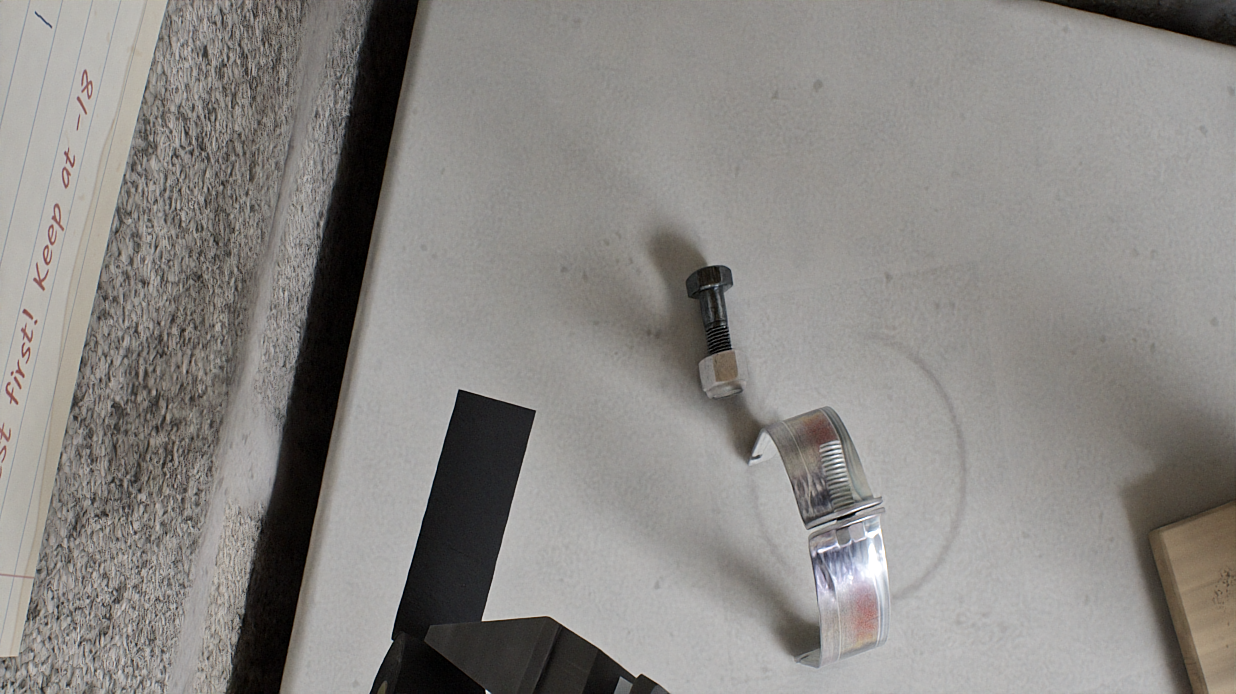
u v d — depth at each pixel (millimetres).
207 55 488
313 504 744
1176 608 604
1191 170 652
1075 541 621
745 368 623
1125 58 663
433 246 650
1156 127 656
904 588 618
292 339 656
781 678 611
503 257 648
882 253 647
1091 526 622
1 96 343
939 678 610
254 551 652
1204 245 645
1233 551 603
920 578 619
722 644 614
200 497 557
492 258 648
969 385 634
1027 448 629
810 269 645
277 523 686
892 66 664
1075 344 637
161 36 446
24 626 414
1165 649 612
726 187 653
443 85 664
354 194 732
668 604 618
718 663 613
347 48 671
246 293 575
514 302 644
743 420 633
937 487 626
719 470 629
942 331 639
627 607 618
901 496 625
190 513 548
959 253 646
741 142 657
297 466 699
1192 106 658
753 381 636
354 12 674
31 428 389
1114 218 648
